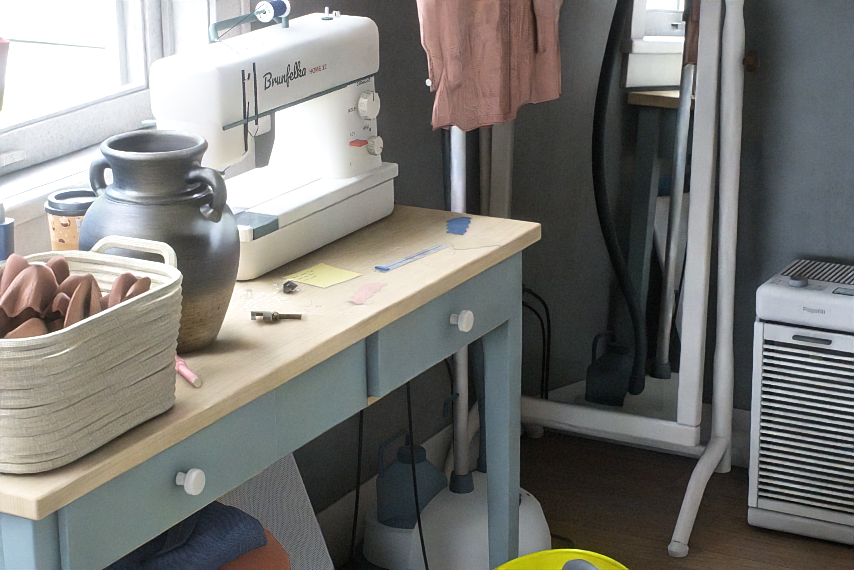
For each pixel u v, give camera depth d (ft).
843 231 12.667
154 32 10.294
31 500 6.826
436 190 12.572
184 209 7.995
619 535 12.398
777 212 12.848
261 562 8.291
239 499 10.310
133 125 10.247
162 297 7.356
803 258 12.845
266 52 9.158
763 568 11.929
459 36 10.193
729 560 12.039
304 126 9.836
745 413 13.309
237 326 8.501
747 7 12.583
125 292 7.433
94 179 8.274
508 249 9.663
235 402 7.788
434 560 11.217
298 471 10.730
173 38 10.363
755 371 12.128
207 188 8.152
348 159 9.803
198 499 7.727
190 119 8.951
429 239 9.696
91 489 7.071
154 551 8.080
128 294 7.388
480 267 9.433
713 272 13.175
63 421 6.981
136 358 7.277
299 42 9.375
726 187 12.014
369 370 8.841
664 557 12.092
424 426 12.849
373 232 9.826
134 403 7.337
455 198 11.029
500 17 10.597
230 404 7.759
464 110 10.468
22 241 9.135
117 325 7.133
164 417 7.511
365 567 11.637
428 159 12.430
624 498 12.930
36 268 7.210
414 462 10.768
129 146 8.246
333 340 8.363
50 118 9.704
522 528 11.290
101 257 7.725
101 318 7.032
